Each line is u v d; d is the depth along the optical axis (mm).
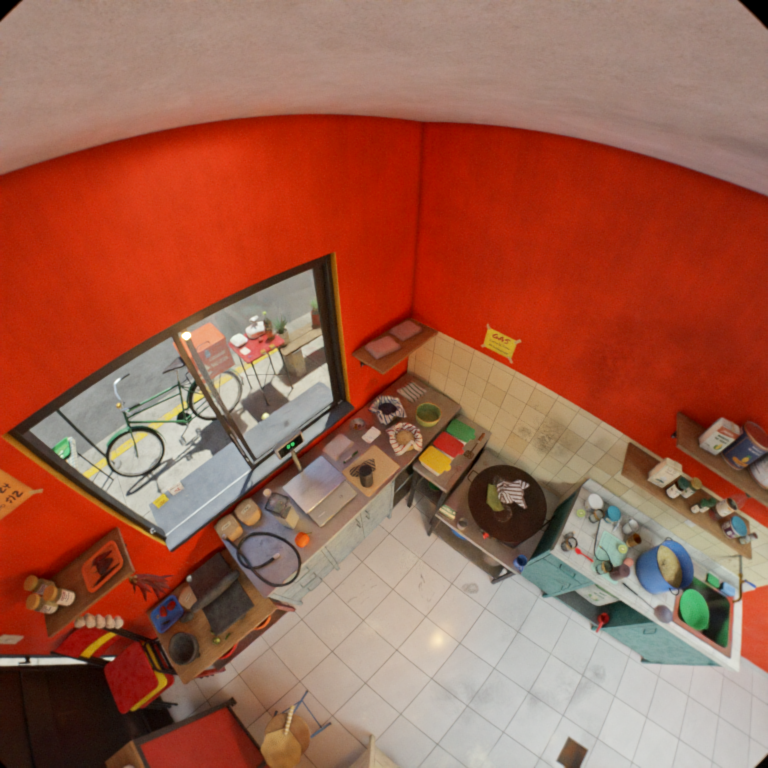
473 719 1324
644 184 738
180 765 663
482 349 1815
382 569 2165
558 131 766
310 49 227
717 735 880
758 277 590
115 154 483
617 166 770
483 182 1199
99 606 1033
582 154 833
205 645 1261
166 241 727
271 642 1715
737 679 1079
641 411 1223
